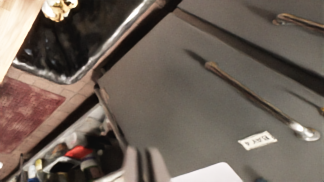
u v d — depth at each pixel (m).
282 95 0.544
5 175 3.337
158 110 0.864
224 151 0.618
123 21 0.392
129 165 0.064
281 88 0.550
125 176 0.059
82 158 1.911
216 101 0.680
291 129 0.511
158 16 1.198
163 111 0.842
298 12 0.567
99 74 1.561
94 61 0.467
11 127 2.112
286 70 0.590
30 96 1.722
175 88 0.827
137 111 0.962
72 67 0.516
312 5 0.547
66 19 0.624
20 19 0.293
